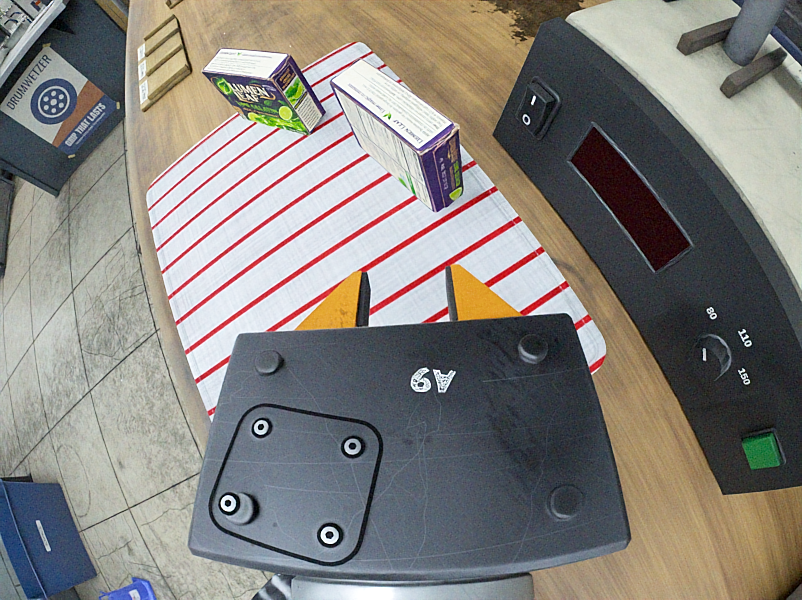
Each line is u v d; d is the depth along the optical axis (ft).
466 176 0.821
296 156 0.923
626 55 0.477
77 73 4.275
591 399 0.212
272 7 1.169
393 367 0.244
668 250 0.529
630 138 0.508
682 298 0.538
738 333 0.446
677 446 0.611
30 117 4.137
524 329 0.255
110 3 3.705
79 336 4.780
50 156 5.157
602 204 0.619
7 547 2.831
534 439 0.200
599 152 0.575
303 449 0.209
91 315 4.797
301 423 0.221
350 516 0.179
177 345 0.881
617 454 0.639
